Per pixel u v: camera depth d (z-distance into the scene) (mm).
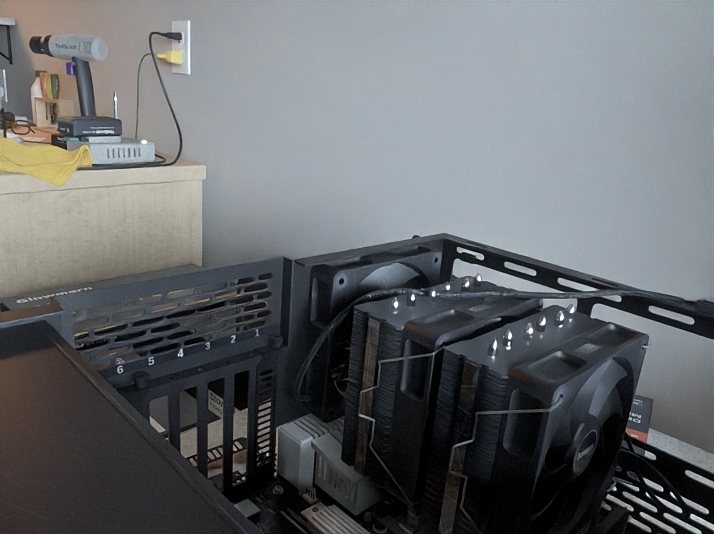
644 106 702
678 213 697
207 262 1424
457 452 328
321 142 1088
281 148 1167
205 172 1352
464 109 871
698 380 713
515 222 846
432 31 886
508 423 305
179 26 1329
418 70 915
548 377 301
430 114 914
